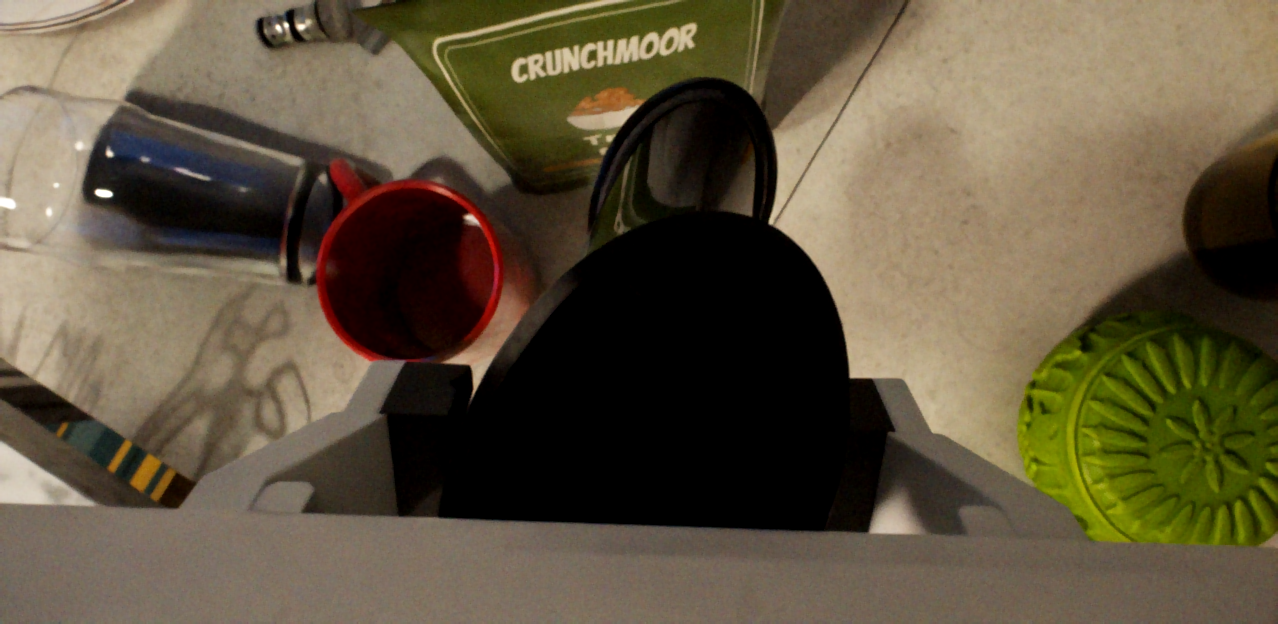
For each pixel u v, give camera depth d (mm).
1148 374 375
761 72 343
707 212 95
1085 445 381
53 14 466
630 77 319
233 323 477
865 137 463
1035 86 460
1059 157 457
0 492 584
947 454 114
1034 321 452
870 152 462
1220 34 456
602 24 294
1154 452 372
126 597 76
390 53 481
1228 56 455
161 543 81
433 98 478
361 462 116
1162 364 375
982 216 457
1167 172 453
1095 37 459
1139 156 454
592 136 367
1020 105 459
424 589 78
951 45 463
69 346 482
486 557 81
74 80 491
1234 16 456
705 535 86
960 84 462
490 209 472
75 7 466
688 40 304
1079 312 451
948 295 455
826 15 468
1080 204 454
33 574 77
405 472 123
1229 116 453
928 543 86
